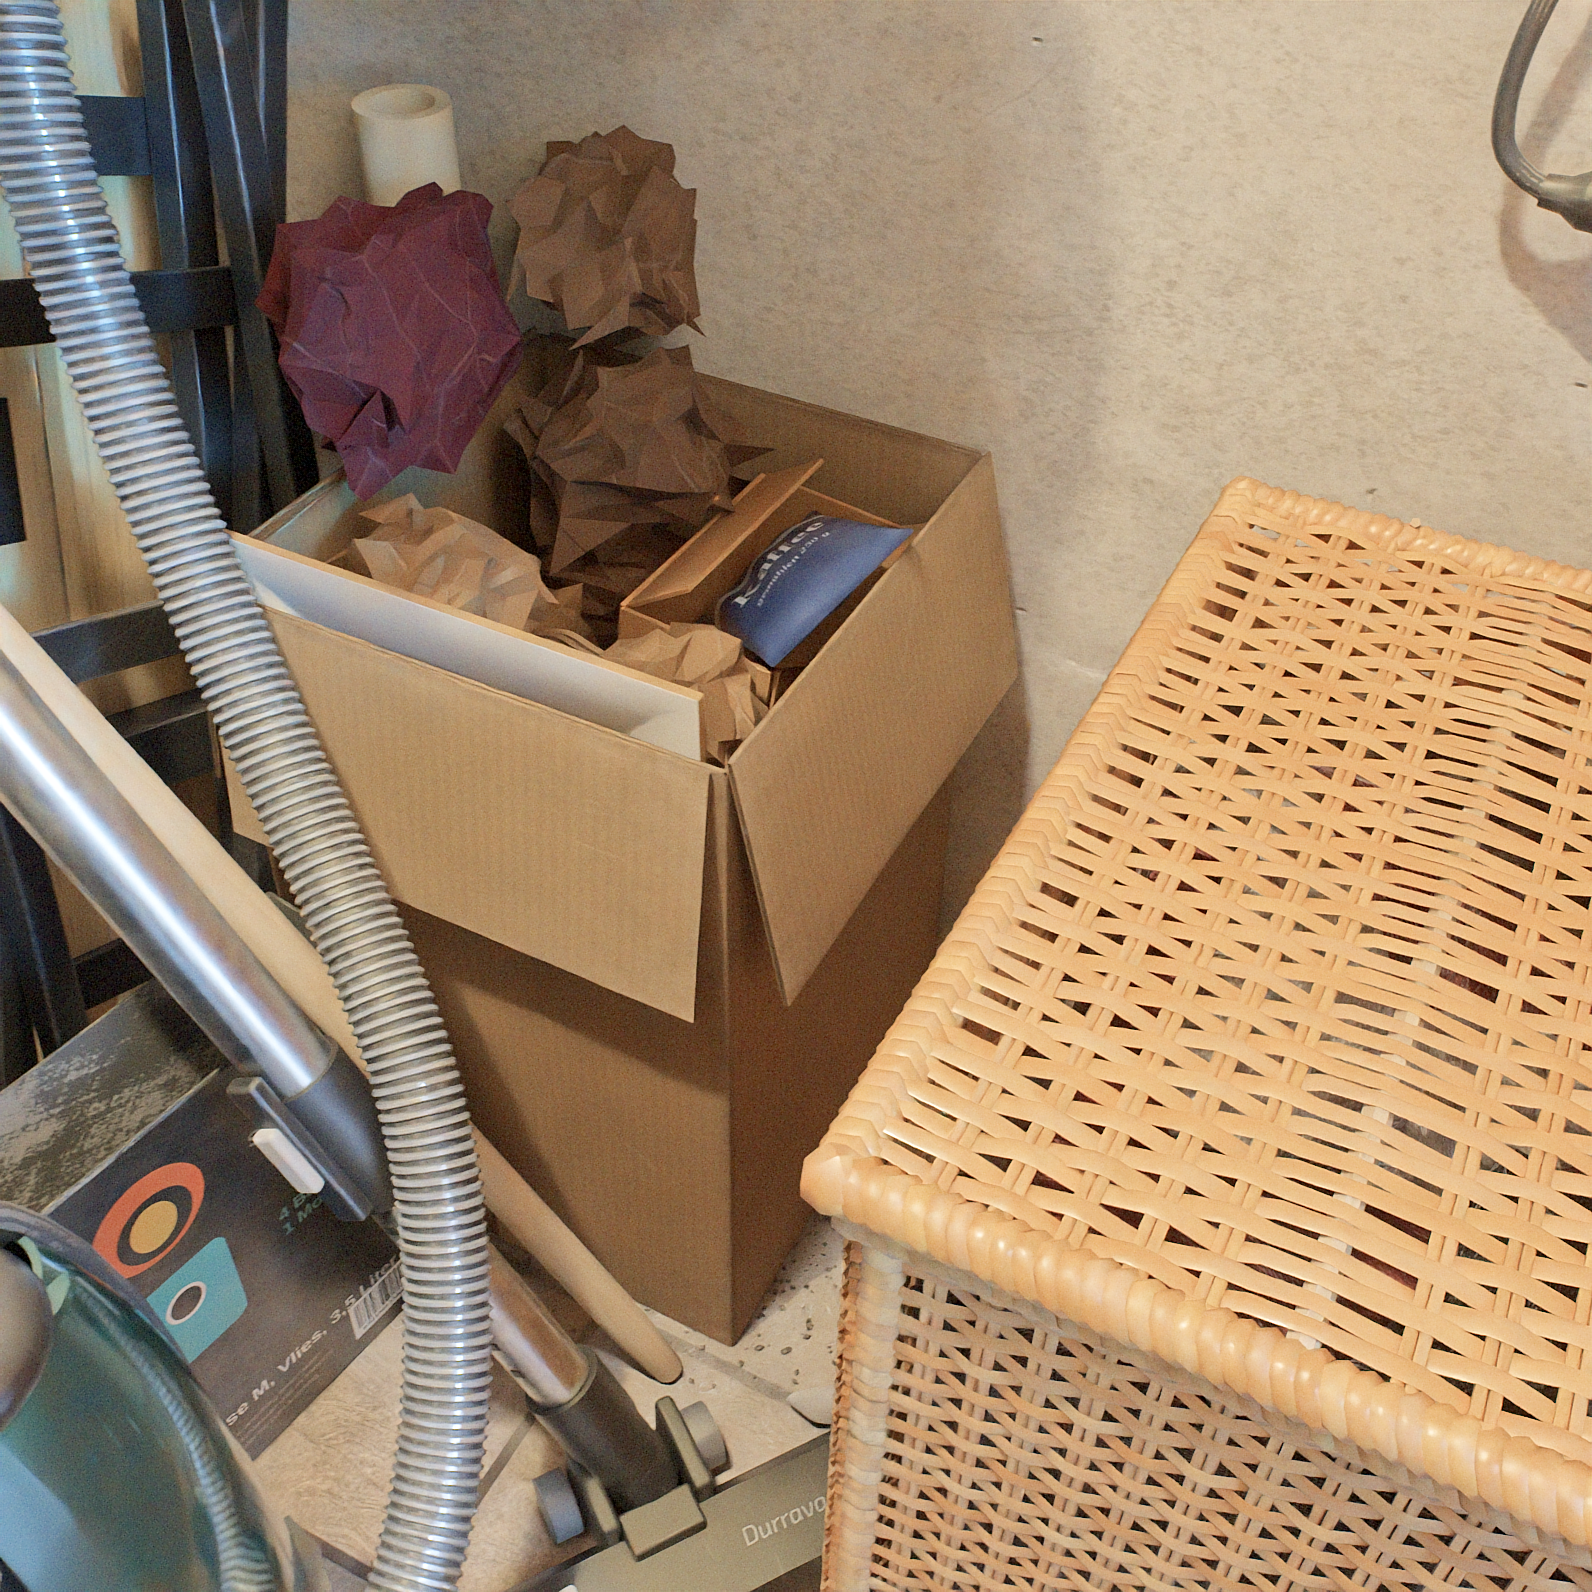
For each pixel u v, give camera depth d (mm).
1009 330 938
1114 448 952
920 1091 489
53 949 943
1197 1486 490
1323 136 802
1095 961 530
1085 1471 512
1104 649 1037
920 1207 458
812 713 816
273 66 954
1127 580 1000
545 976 923
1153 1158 475
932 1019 505
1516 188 777
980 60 856
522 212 936
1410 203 802
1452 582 686
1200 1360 432
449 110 965
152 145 945
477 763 823
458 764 830
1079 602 1025
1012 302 927
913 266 942
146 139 945
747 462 1041
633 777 780
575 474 953
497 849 847
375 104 976
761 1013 914
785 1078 992
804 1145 1079
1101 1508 557
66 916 1052
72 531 1008
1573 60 737
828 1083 1082
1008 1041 505
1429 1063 502
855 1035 1105
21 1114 851
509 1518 1000
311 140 1085
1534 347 815
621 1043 929
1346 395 872
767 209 963
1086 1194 467
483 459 1044
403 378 866
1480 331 823
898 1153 475
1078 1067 499
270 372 968
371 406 863
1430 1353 436
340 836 811
